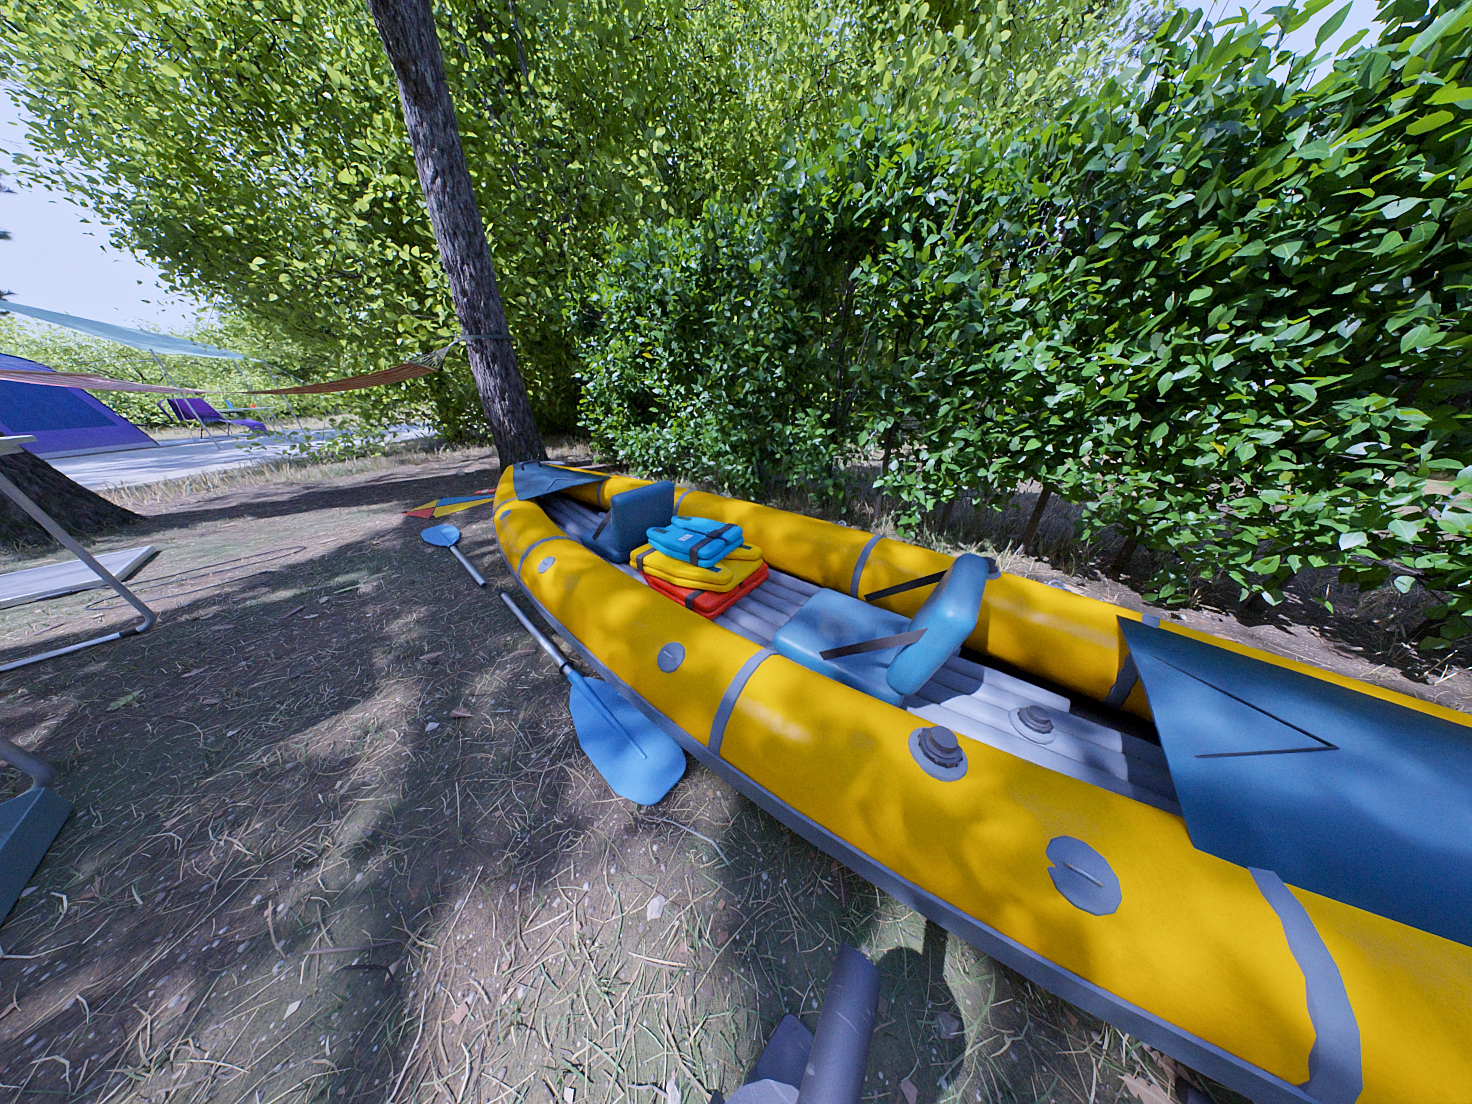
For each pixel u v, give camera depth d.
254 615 1.258
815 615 0.937
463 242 2.507
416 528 2.052
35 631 1.198
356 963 0.466
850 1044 0.177
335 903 0.524
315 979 0.452
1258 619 1.052
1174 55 0.819
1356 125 0.733
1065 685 0.766
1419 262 0.620
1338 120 0.654
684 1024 0.415
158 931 0.494
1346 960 0.281
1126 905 0.333
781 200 1.338
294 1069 0.389
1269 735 0.447
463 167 2.423
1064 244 1.157
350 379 2.341
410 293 3.763
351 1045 0.404
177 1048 0.400
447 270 2.576
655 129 3.747
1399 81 0.621
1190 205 0.804
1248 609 1.095
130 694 0.921
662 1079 0.380
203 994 0.441
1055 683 0.799
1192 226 0.808
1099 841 0.367
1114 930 0.329
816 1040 0.183
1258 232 0.733
